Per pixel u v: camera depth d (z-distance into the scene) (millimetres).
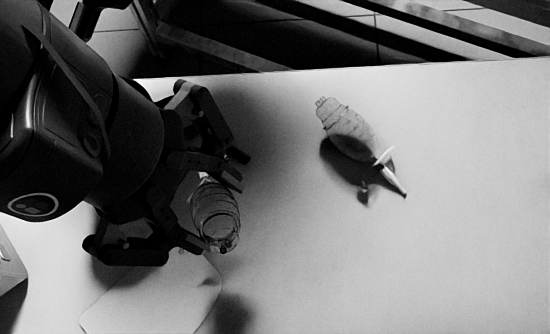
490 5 801
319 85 590
